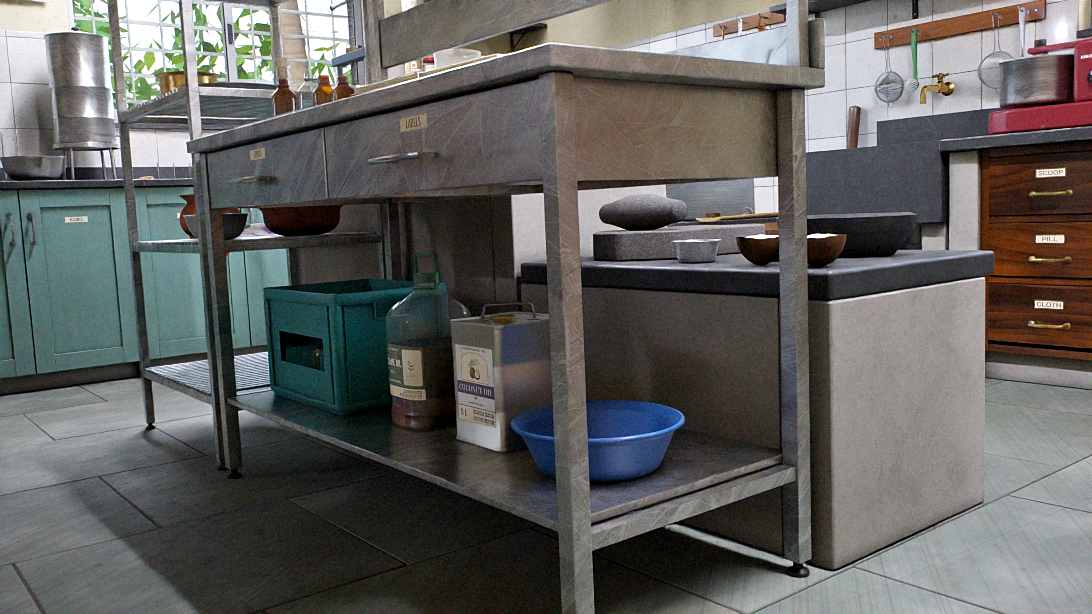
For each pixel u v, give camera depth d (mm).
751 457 1567
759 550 1710
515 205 2225
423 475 1570
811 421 1599
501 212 2255
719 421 1766
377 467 2400
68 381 3865
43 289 3744
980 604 1446
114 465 2533
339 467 2411
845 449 1593
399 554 1769
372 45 2631
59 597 1634
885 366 1656
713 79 1344
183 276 4091
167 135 4584
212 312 2393
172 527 1988
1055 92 3068
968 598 1469
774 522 1685
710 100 1418
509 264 2250
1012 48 3533
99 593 1644
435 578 1647
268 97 2455
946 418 1799
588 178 1275
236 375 2714
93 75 4054
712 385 1771
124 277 3932
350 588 1620
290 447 2651
